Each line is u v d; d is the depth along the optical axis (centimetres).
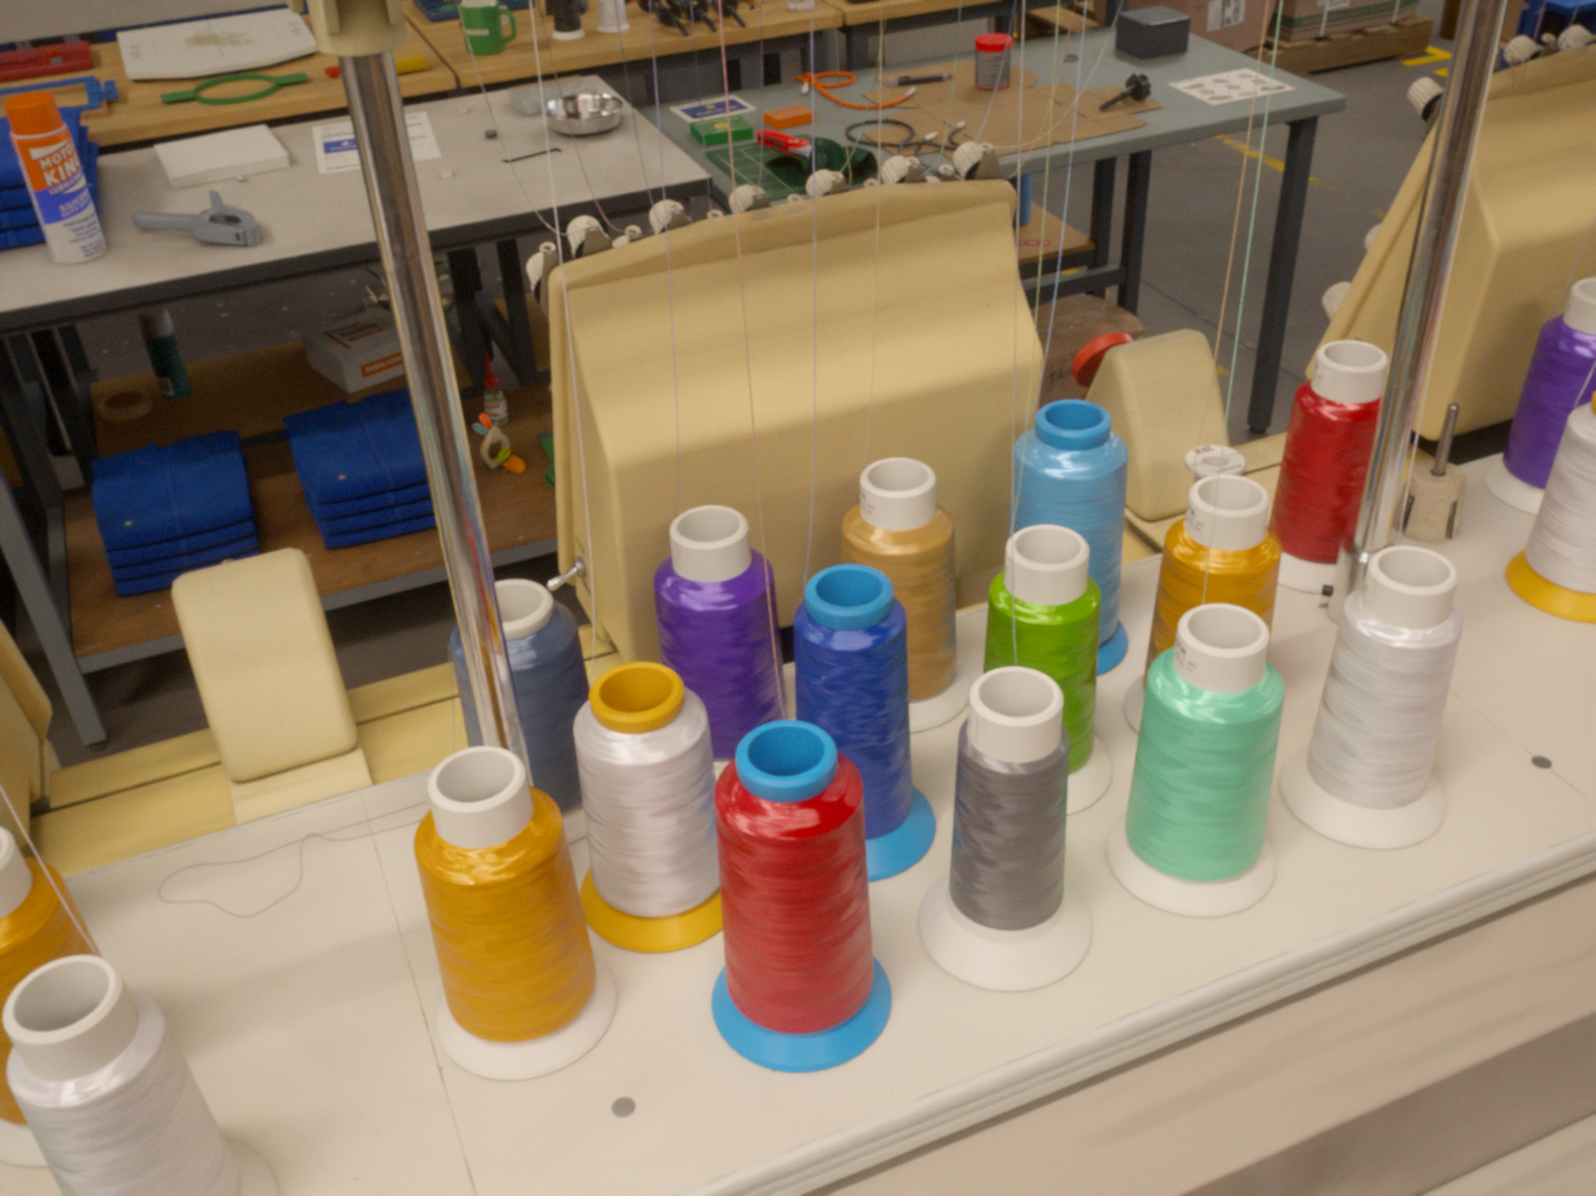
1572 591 76.4
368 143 45.6
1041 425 69.2
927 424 73.3
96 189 262.1
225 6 51.0
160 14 50.4
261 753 70.6
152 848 70.4
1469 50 60.6
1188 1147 56.4
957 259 72.6
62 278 237.5
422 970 61.0
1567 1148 64.7
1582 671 73.2
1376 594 59.9
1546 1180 63.5
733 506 71.6
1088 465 68.6
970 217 72.5
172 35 328.1
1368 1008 61.2
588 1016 57.7
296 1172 53.7
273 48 316.3
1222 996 58.9
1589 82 83.9
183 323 430.2
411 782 70.2
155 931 63.3
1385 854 63.9
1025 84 321.1
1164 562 66.8
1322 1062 59.2
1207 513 64.2
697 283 68.4
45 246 248.7
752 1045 56.6
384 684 79.6
